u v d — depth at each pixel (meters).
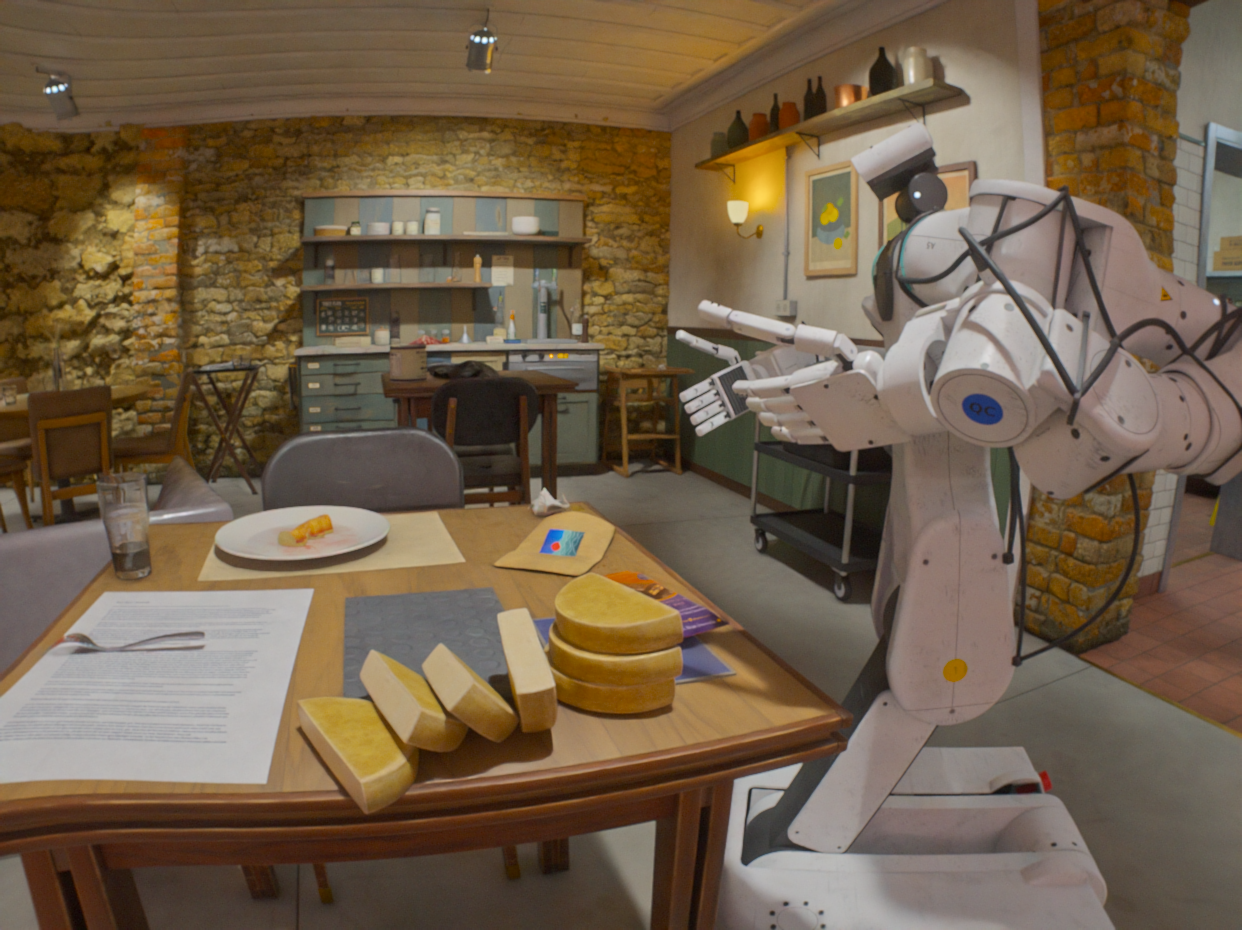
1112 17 1.838
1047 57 2.110
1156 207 1.976
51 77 3.257
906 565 0.890
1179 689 1.903
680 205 5.279
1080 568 2.238
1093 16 1.903
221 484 4.600
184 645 0.671
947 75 2.611
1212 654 2.115
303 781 0.478
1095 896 0.736
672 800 0.655
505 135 4.941
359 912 1.170
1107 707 1.862
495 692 0.579
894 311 0.781
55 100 3.228
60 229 4.025
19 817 0.386
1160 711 1.790
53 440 2.712
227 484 4.606
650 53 3.923
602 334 5.484
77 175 3.990
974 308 0.473
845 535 2.781
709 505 4.371
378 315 4.861
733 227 4.543
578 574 0.941
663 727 0.588
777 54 3.711
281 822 0.460
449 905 1.226
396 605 0.818
